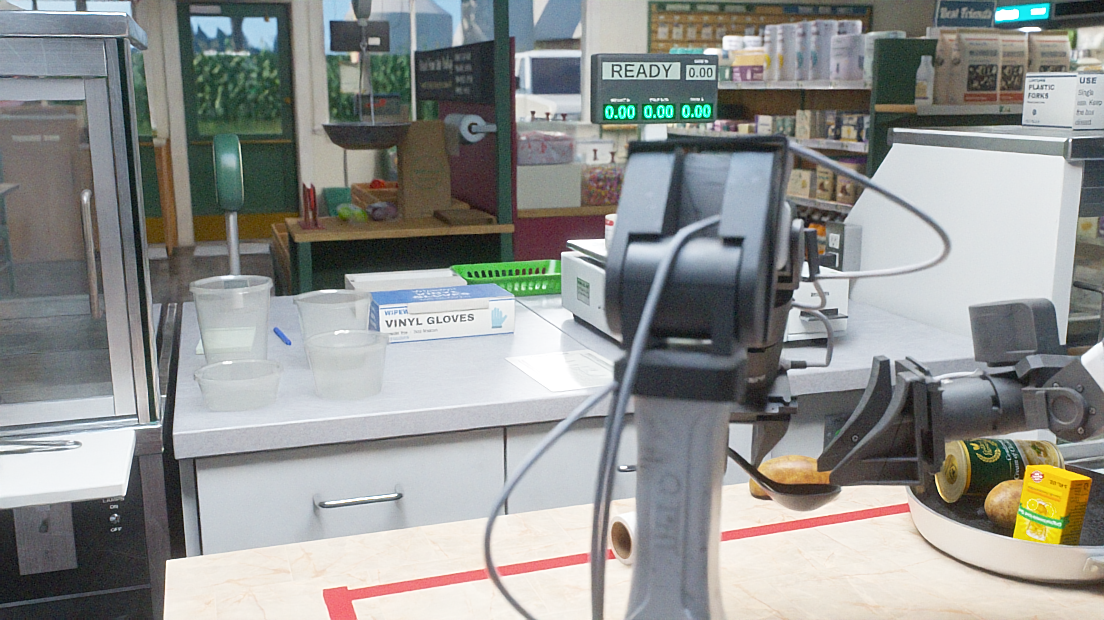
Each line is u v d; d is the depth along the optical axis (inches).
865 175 189.67
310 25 360.20
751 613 41.78
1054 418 35.78
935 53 176.44
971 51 166.41
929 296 77.95
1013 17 361.17
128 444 51.90
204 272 309.86
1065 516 43.63
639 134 279.45
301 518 57.03
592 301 73.85
